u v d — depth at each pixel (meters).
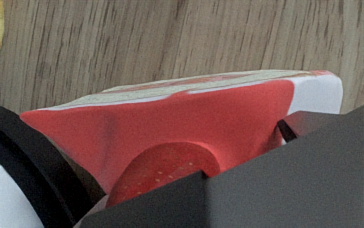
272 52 0.148
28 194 0.161
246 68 0.153
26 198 0.159
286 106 0.096
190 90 0.097
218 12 0.152
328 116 0.076
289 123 0.085
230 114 0.091
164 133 0.096
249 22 0.149
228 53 0.154
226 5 0.150
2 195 0.147
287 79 0.097
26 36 0.182
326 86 0.110
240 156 0.094
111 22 0.167
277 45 0.147
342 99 0.143
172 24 0.158
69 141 0.109
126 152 0.101
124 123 0.101
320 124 0.075
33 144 0.173
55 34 0.176
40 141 0.179
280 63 0.148
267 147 0.093
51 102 0.183
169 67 0.162
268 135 0.092
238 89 0.090
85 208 0.176
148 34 0.162
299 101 0.102
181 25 0.157
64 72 0.178
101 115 0.105
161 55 0.162
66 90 0.179
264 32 0.148
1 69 0.191
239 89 0.090
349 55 0.139
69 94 0.179
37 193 0.166
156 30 0.161
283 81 0.095
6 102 0.193
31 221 0.153
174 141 0.095
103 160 0.108
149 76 0.165
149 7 0.160
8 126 0.172
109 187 0.105
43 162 0.169
